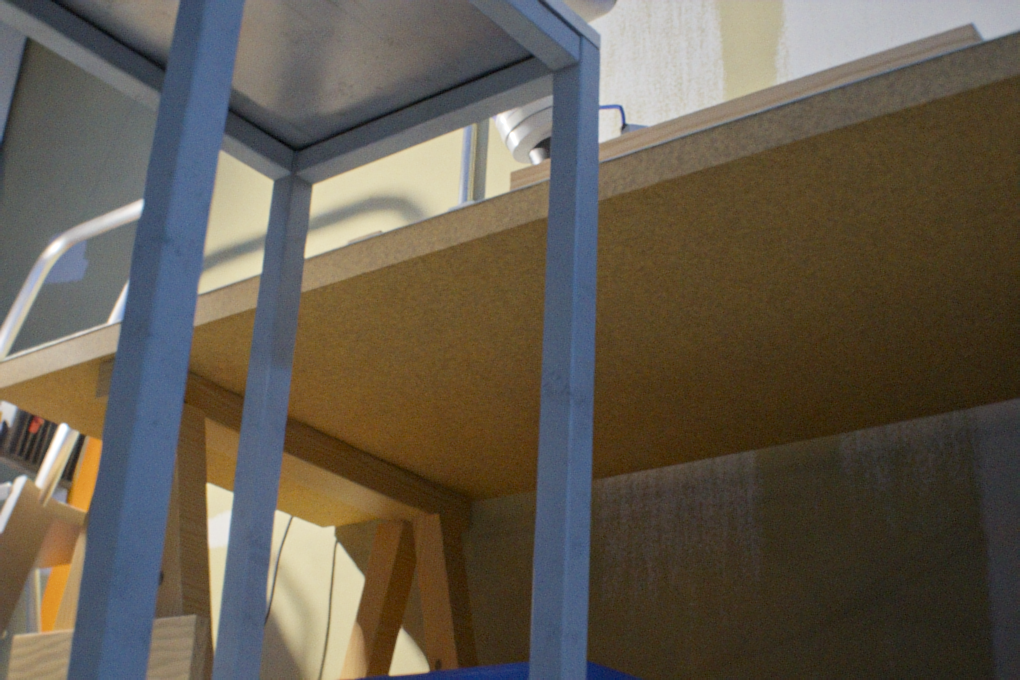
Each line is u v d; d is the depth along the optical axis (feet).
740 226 3.990
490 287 4.418
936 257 4.094
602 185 3.913
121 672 1.988
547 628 2.896
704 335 4.664
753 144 3.651
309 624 6.797
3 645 8.236
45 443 6.533
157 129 2.377
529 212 4.043
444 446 5.748
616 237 4.086
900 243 4.029
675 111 6.584
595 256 3.283
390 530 6.197
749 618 5.423
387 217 7.520
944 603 4.974
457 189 7.275
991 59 3.309
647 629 5.677
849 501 5.350
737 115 3.857
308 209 4.000
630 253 4.170
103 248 9.091
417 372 5.062
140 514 2.082
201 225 2.310
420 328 4.720
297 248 3.929
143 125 9.342
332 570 6.835
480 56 3.569
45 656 4.839
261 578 3.554
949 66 3.375
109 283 8.899
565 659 2.851
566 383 3.099
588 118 3.397
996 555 4.922
